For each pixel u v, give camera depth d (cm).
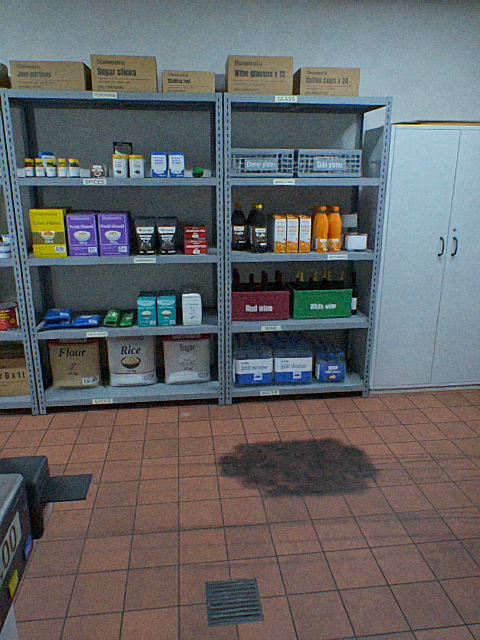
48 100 305.6
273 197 351.4
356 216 337.8
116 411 328.6
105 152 329.5
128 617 177.0
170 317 319.8
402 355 348.7
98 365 340.3
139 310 316.3
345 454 279.3
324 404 339.4
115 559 203.4
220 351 325.7
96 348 336.5
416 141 307.6
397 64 336.3
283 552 207.5
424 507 235.6
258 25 319.2
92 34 309.3
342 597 185.7
